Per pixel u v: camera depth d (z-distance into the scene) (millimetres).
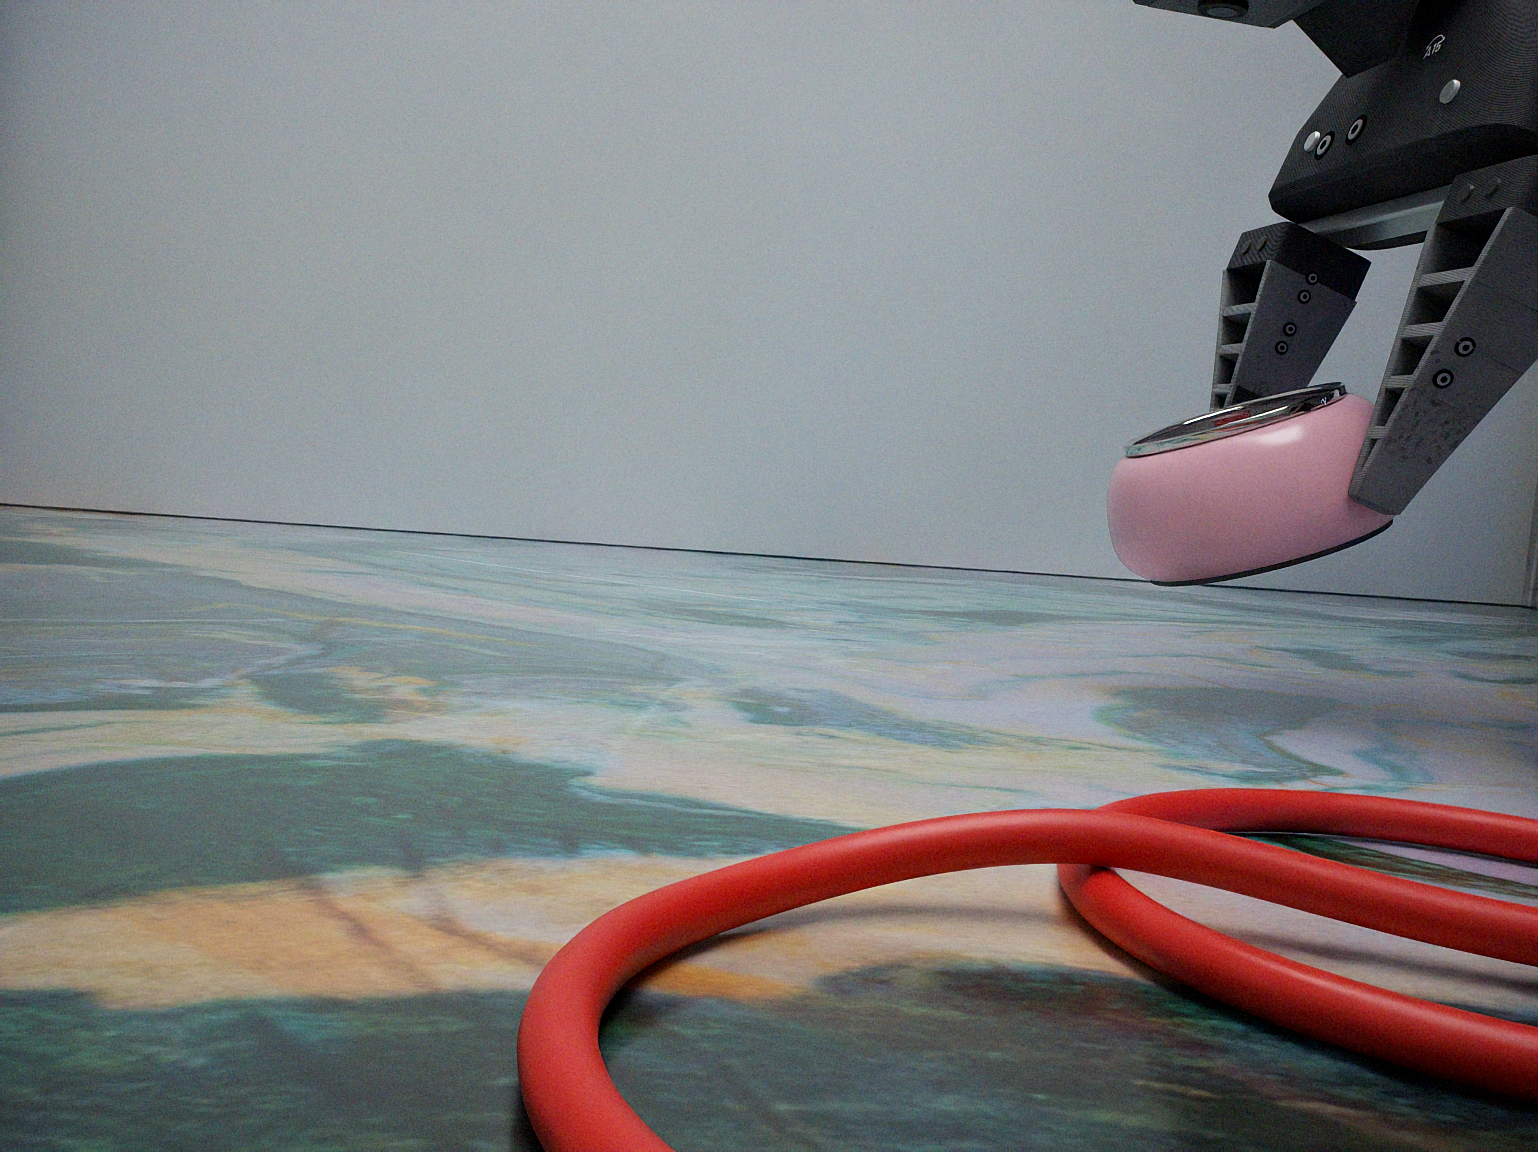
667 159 726
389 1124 122
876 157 748
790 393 751
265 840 197
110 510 687
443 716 287
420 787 232
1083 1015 159
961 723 327
